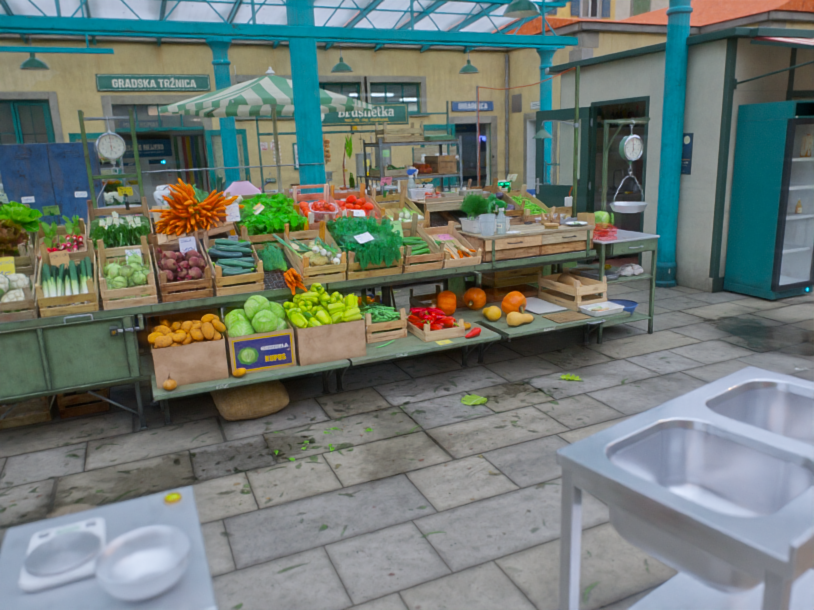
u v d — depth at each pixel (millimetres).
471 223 4816
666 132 6747
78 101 11469
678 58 6529
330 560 2615
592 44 12433
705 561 1443
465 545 2678
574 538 1713
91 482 3319
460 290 6001
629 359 4839
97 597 1259
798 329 5407
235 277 3916
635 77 7353
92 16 10249
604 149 5648
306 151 5188
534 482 3150
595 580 2435
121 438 3824
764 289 6338
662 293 6824
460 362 4919
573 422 3801
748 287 6503
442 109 14345
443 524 2832
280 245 4500
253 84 6548
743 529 1315
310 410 4125
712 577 1439
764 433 1730
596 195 8560
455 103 14410
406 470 3315
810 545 1229
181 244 4154
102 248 3982
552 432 3681
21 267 3877
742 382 2090
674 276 7096
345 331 3938
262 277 3995
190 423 3998
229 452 3591
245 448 3632
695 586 2103
